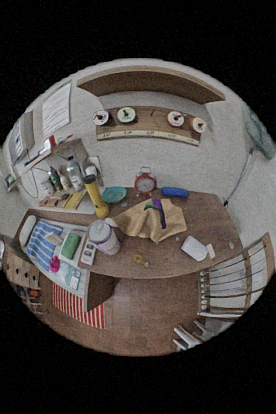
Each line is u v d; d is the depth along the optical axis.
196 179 0.435
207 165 0.356
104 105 0.166
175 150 0.332
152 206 0.330
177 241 0.280
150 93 0.128
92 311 0.403
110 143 0.316
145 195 0.449
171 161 0.377
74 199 0.367
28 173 0.306
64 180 0.392
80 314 0.300
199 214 0.364
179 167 0.396
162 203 0.358
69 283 0.384
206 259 0.218
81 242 0.641
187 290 0.634
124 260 0.239
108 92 0.106
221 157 0.294
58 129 0.188
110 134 0.273
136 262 0.235
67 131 0.220
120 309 0.502
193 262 0.221
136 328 0.286
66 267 0.480
